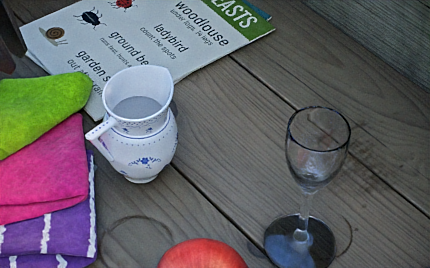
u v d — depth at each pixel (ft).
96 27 2.739
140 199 2.297
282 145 2.448
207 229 2.238
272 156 2.419
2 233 2.151
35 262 2.107
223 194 2.319
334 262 2.181
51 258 2.117
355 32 2.744
